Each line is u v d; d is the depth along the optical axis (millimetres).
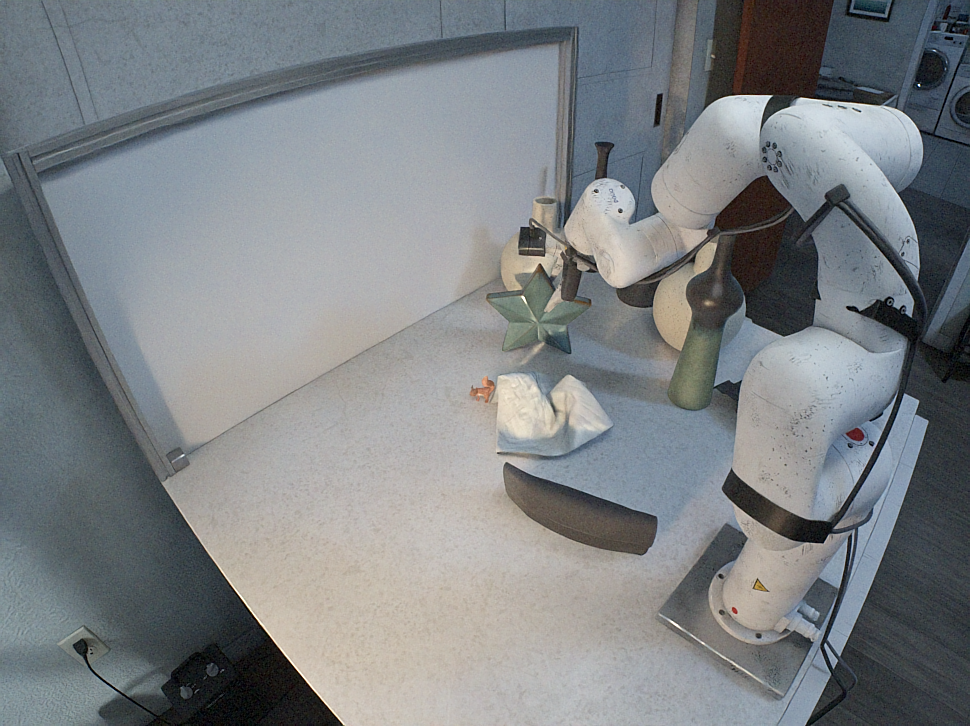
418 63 910
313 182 880
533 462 902
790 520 430
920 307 353
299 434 960
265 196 827
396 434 957
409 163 1007
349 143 894
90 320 673
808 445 397
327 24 852
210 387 906
